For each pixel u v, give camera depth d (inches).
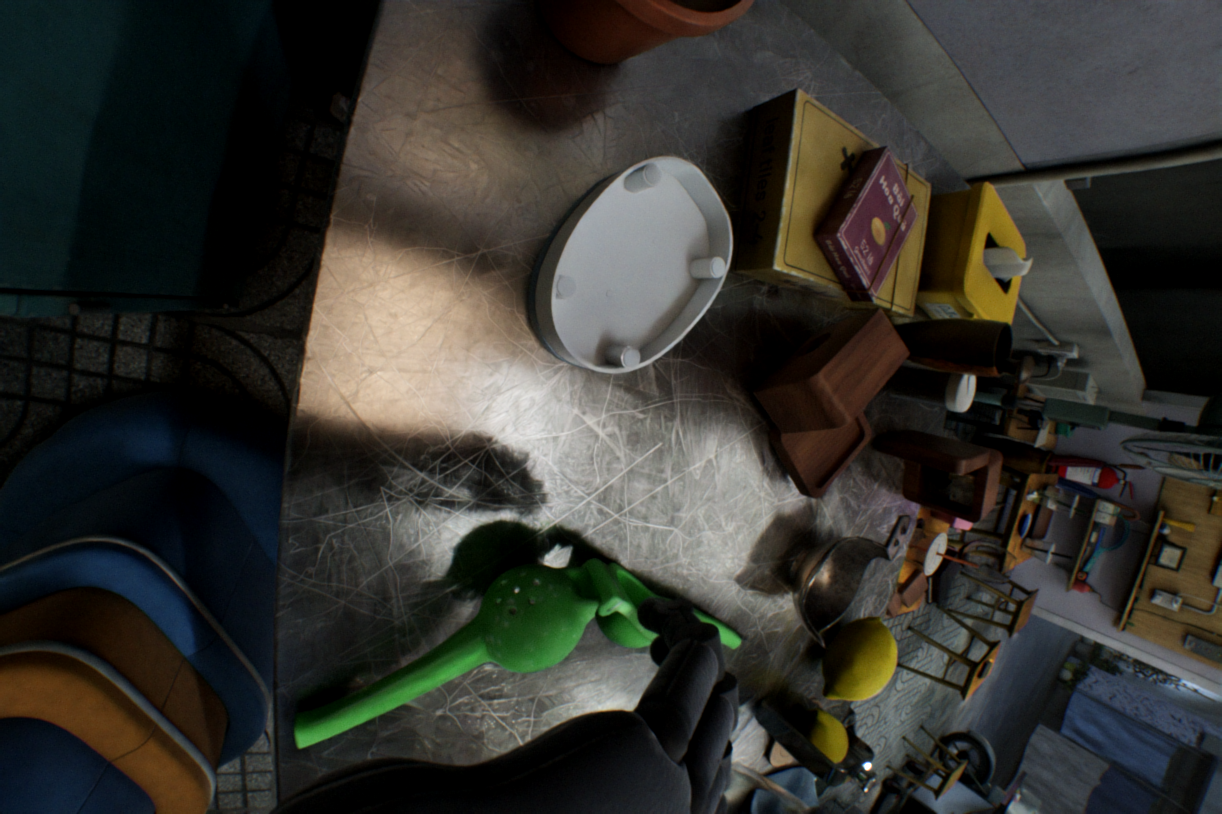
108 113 9.41
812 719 16.04
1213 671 70.23
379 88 7.74
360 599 9.14
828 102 13.19
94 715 11.28
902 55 17.40
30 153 7.28
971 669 80.80
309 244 31.10
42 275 8.41
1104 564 90.12
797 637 17.36
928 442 16.35
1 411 22.96
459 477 9.76
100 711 11.40
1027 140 19.53
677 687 4.93
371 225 8.14
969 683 79.97
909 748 120.95
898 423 18.11
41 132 7.42
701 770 4.67
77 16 7.51
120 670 12.75
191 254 17.66
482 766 3.69
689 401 12.41
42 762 10.02
